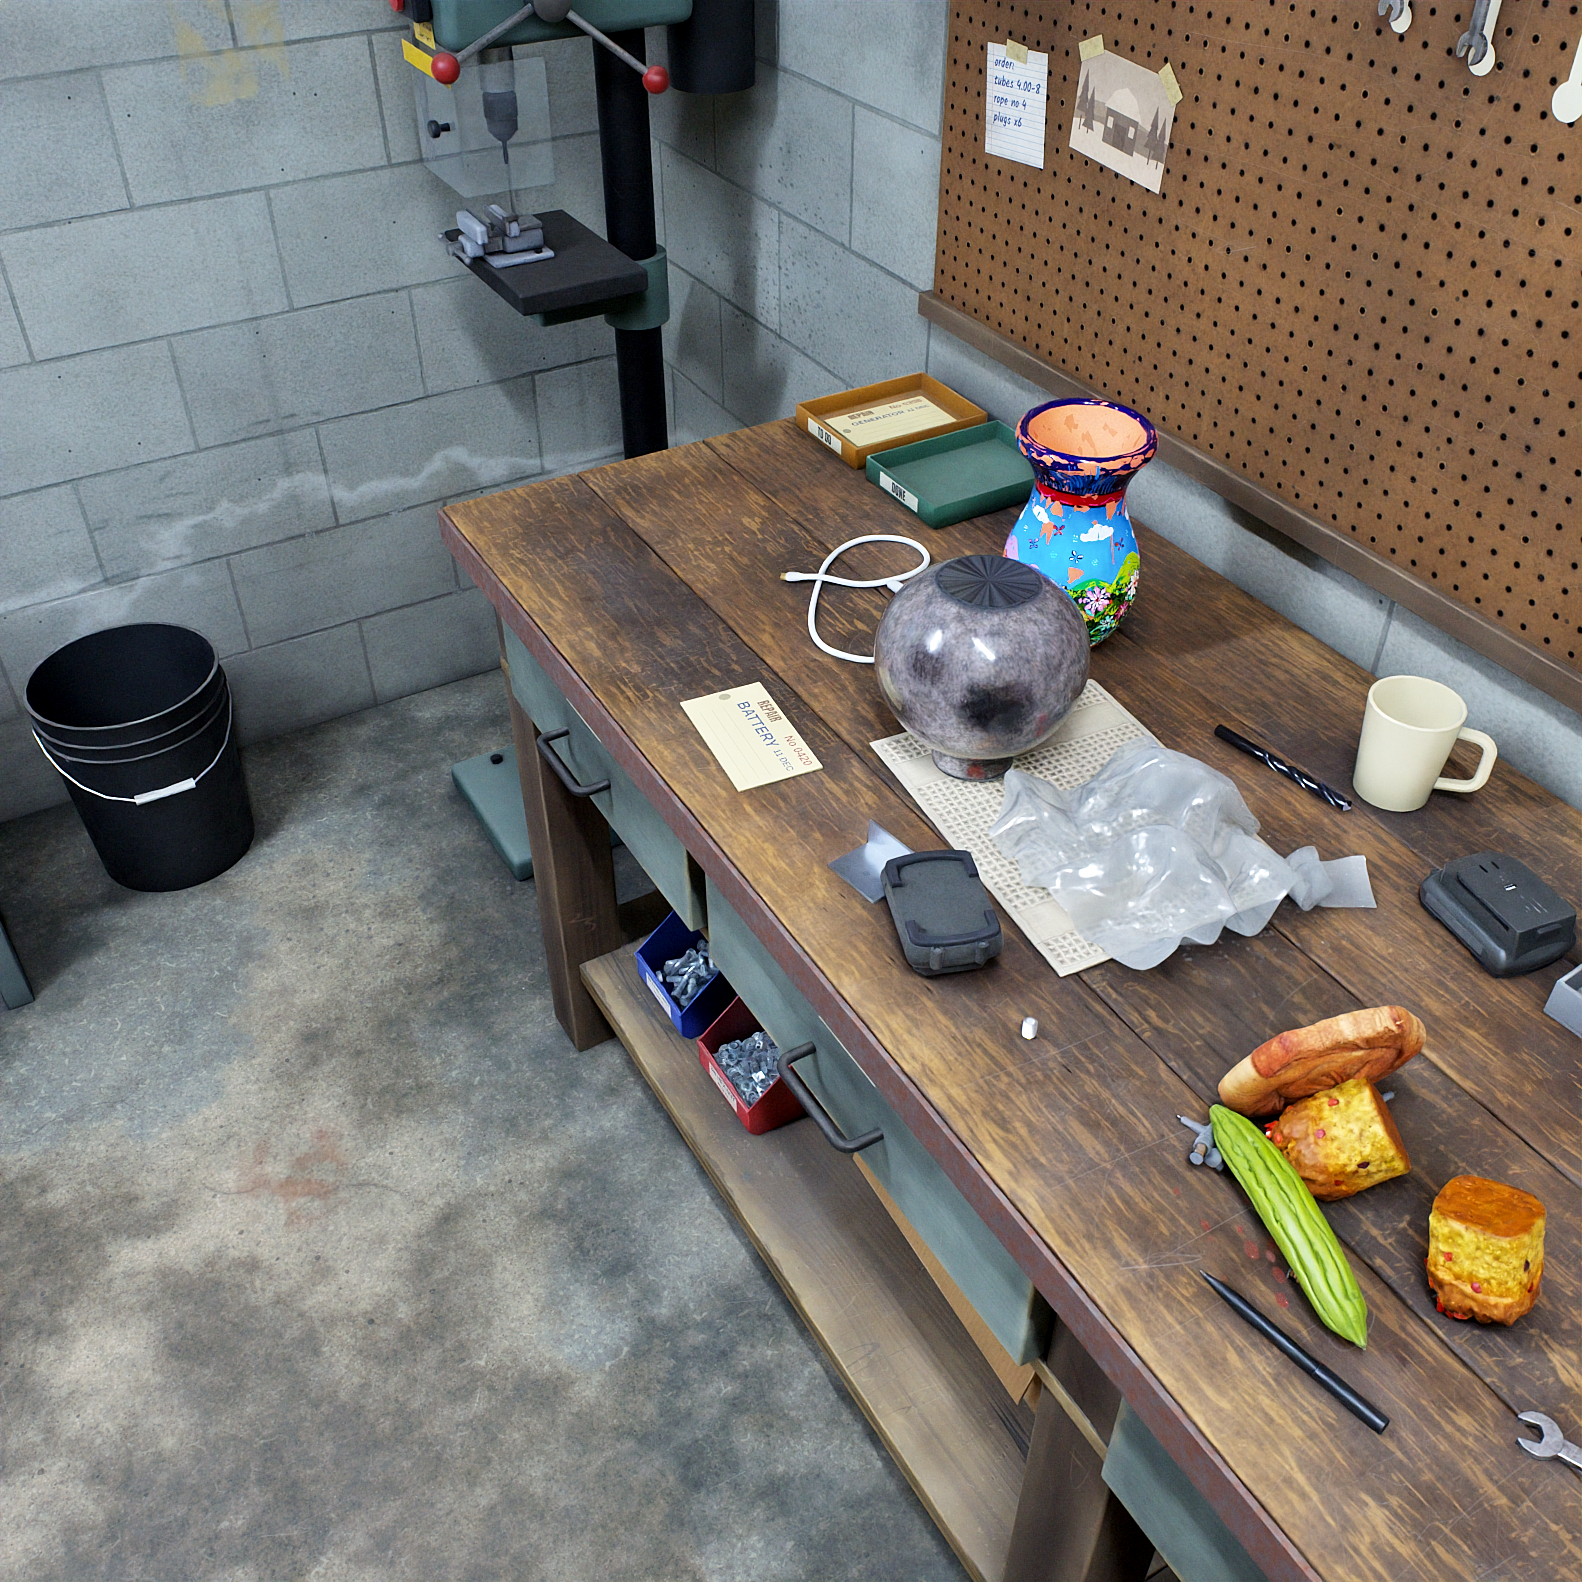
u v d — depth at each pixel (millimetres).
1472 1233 925
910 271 2028
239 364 2495
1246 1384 934
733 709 1478
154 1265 2019
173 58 2198
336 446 2661
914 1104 1119
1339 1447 902
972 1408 1671
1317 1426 913
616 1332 1945
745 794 1381
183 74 2217
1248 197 1457
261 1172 2137
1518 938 1173
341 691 2944
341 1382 1890
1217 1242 1013
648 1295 1987
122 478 2499
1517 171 1205
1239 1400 926
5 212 2196
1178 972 1208
